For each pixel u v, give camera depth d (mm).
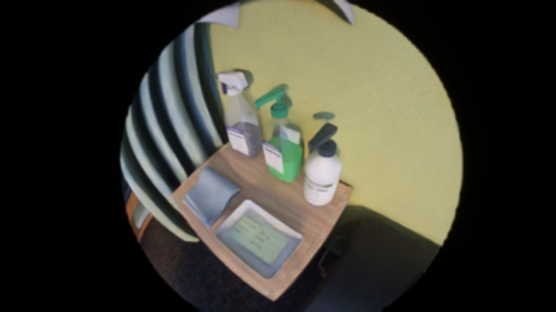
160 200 582
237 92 375
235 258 323
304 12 194
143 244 846
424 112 198
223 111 623
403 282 250
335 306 259
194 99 471
